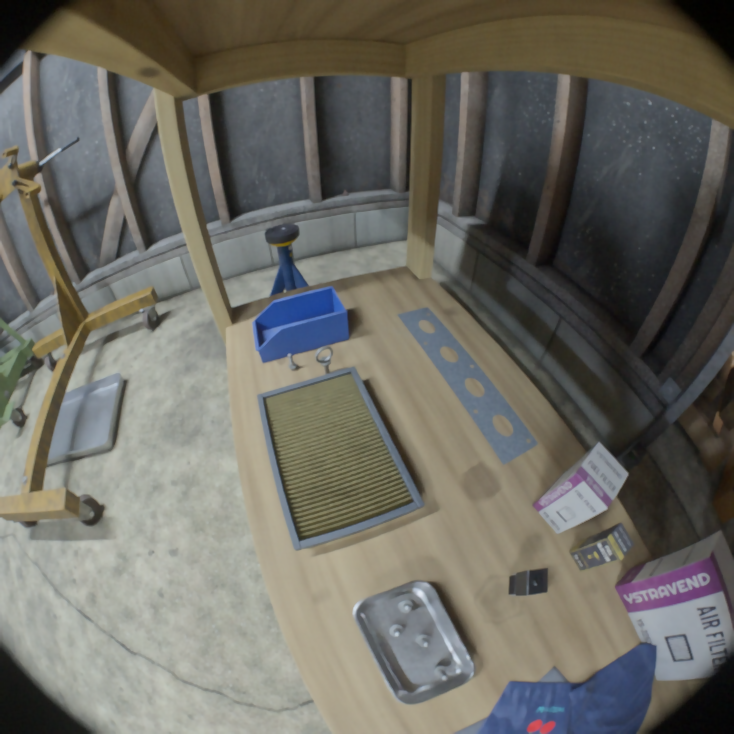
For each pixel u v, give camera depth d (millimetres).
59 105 330
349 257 1330
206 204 1038
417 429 484
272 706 236
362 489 379
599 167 479
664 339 466
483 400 520
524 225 826
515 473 416
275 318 651
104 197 766
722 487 378
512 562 315
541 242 699
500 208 899
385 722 152
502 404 512
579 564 283
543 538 333
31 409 678
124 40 56
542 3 98
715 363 252
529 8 121
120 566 397
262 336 647
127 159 709
